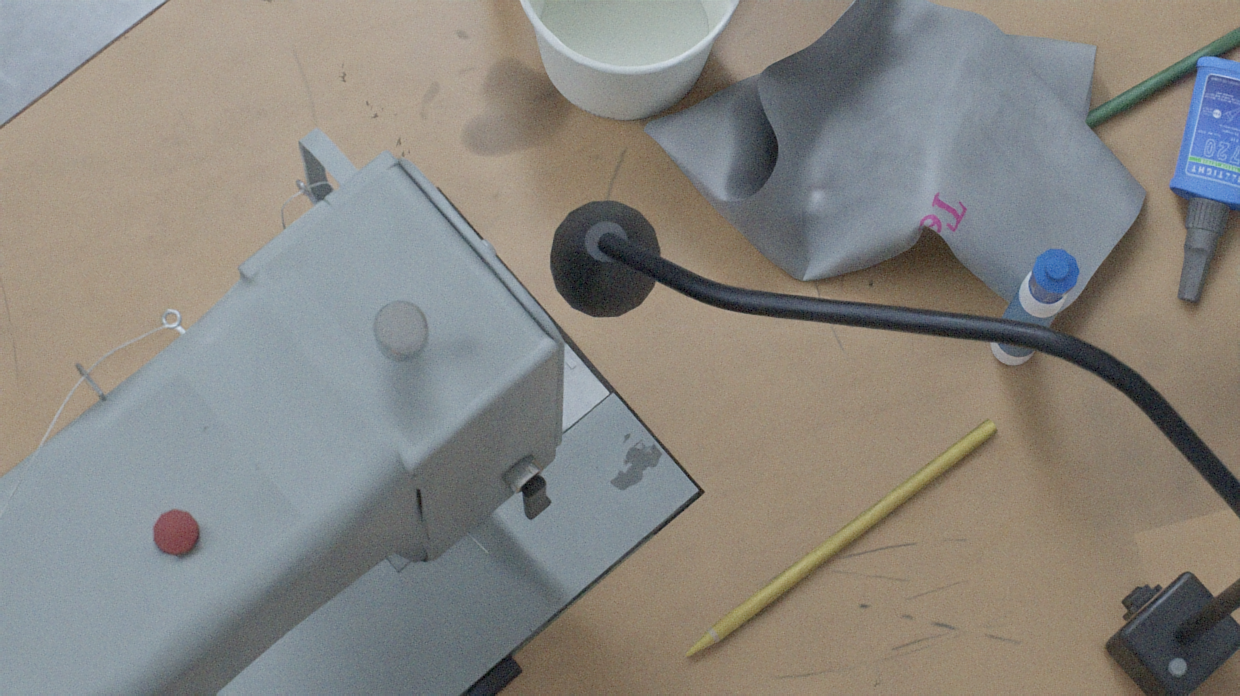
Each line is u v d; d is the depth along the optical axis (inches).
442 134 56.88
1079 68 57.51
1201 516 56.25
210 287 55.72
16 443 54.65
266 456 44.50
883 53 57.52
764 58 57.84
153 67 56.72
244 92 56.75
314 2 57.33
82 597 43.69
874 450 56.02
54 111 56.33
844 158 56.92
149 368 44.84
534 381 45.40
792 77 56.45
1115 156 57.49
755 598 54.82
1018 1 58.61
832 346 56.47
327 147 46.23
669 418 55.84
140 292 55.58
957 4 58.48
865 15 56.45
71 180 56.01
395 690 53.98
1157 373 56.90
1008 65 56.84
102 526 43.99
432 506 47.45
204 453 44.43
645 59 57.22
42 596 43.63
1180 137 58.17
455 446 45.01
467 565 54.68
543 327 45.08
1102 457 56.38
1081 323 57.02
